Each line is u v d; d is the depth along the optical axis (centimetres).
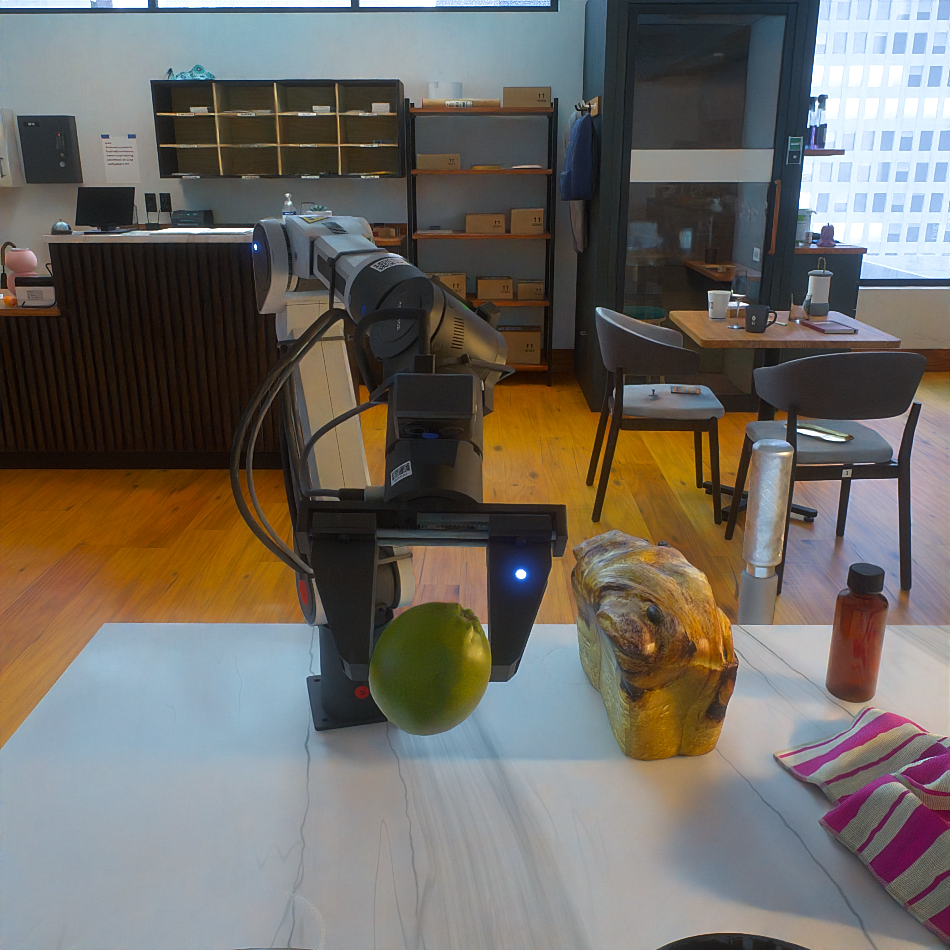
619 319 383.6
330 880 65.7
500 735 82.4
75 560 333.8
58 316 409.8
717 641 75.3
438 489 51.5
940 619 289.3
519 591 50.1
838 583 314.3
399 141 559.9
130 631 100.9
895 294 617.9
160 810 72.9
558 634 100.0
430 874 66.3
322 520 51.1
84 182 600.7
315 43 573.8
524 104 552.7
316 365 82.5
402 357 56.9
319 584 49.9
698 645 74.5
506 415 524.9
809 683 90.5
